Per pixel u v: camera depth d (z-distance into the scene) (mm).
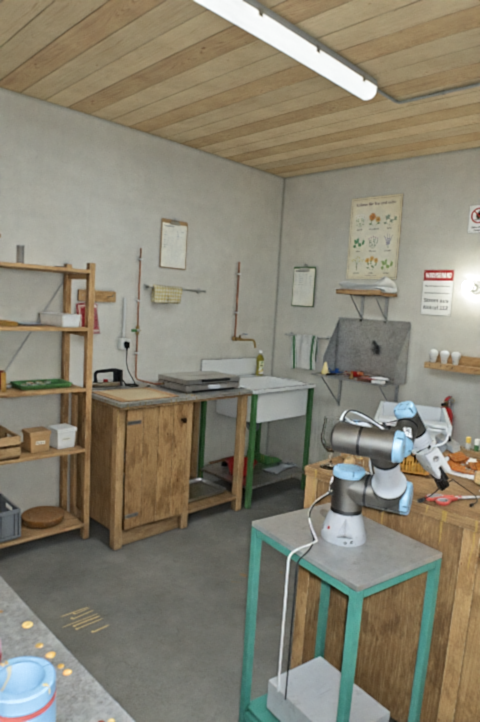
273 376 4281
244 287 4145
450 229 3346
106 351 3338
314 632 1885
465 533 1474
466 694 1484
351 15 1848
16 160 2793
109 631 2177
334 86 2477
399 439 1203
